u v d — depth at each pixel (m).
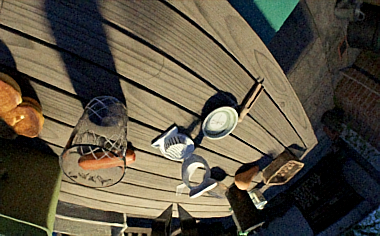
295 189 3.374
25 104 0.205
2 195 0.178
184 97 0.309
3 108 0.183
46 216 0.217
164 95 0.298
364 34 0.733
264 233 3.757
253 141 0.452
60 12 0.166
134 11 0.195
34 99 0.230
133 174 0.431
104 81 0.256
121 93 0.277
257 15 0.280
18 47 0.174
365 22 0.668
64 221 0.862
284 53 1.017
